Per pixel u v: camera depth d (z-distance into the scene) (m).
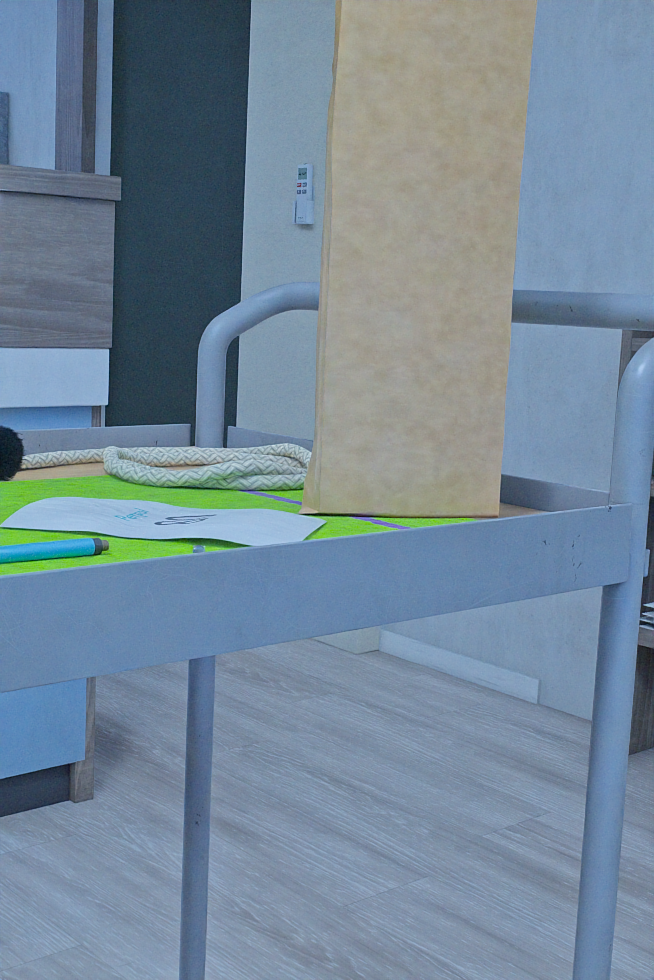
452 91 0.788
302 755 2.709
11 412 2.210
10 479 0.937
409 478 0.819
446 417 0.820
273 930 1.963
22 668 0.554
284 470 0.919
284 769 2.625
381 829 2.352
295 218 3.534
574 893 2.132
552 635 3.091
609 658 0.846
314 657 3.440
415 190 0.792
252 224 3.703
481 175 0.803
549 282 3.032
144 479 0.905
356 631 3.477
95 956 1.864
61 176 2.163
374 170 0.787
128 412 4.413
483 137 0.800
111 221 2.250
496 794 2.544
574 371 2.994
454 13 0.780
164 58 4.130
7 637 0.547
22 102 4.823
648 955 1.939
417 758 2.722
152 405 4.302
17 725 2.302
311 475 0.830
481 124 0.798
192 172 4.055
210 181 3.988
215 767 2.619
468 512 0.835
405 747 2.785
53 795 2.394
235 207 3.903
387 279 0.798
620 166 2.865
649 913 2.073
